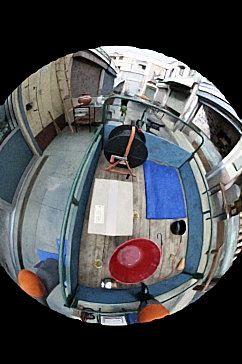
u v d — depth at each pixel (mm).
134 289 282
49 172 1231
